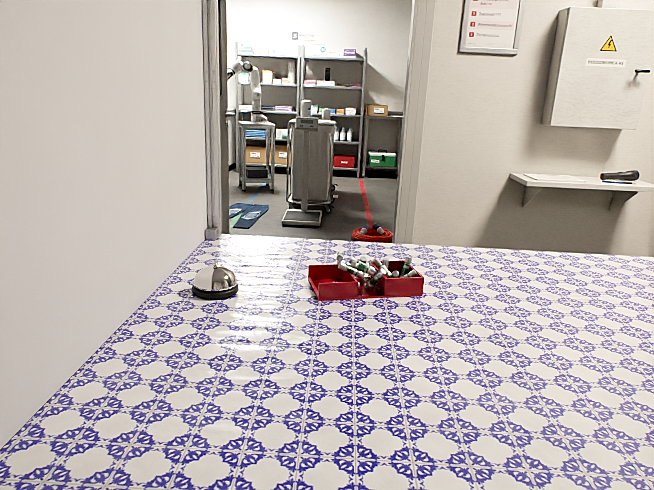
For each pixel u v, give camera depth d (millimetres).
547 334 851
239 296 947
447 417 619
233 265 1109
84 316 693
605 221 2390
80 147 659
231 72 5931
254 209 5321
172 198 1024
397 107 7691
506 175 2340
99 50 695
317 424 595
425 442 573
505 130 2282
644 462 558
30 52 546
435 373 716
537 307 960
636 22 2041
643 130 2267
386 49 7458
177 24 999
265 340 787
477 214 2396
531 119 2265
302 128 4888
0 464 512
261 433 575
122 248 802
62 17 603
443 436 584
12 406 548
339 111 7334
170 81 977
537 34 2164
